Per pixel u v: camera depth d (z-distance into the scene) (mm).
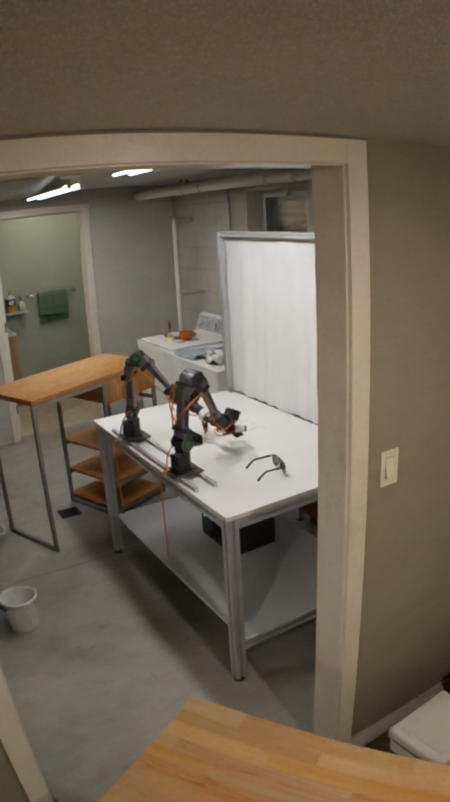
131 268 5786
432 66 651
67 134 1104
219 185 4275
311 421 3560
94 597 3234
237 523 2337
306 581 2904
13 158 1049
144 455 2905
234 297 3657
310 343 3130
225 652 2773
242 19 484
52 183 3998
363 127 1264
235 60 645
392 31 512
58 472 4892
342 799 995
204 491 2517
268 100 924
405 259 1640
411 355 1740
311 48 594
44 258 7044
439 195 1655
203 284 5659
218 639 2868
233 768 1094
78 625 2994
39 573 3468
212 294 5551
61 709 2406
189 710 1261
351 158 1444
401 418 1781
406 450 1828
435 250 1695
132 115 991
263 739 1168
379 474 1789
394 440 1788
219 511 2344
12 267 6869
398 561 1947
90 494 4334
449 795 961
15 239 6801
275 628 2598
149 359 2984
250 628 2582
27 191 2301
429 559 2040
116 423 3377
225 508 2365
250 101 928
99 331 5778
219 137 1253
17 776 1389
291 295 3174
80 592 3281
